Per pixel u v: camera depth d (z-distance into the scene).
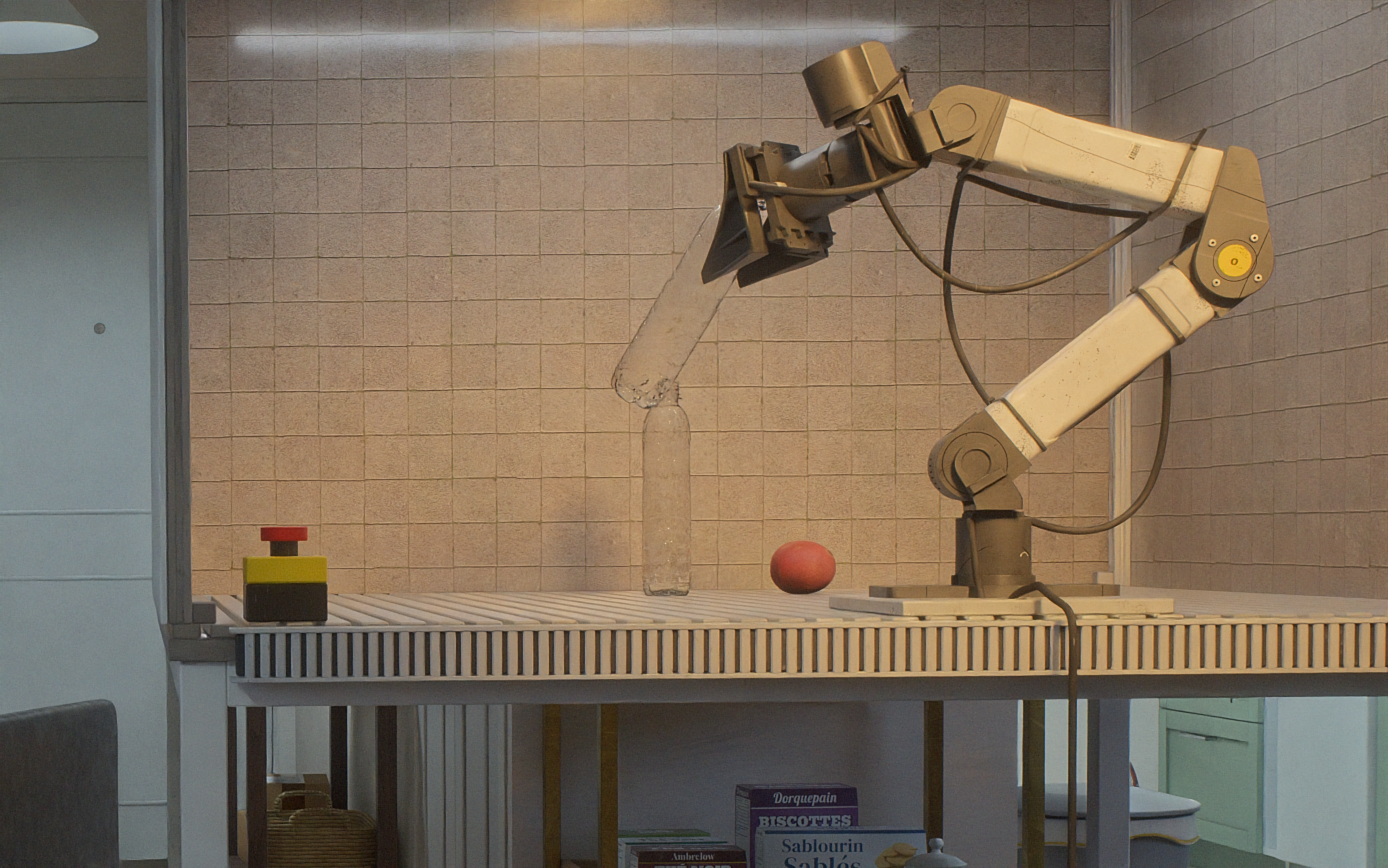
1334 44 2.558
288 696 2.137
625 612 2.310
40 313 7.078
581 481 3.141
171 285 2.117
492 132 3.128
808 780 3.657
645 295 3.130
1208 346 2.873
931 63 3.110
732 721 3.654
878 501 3.132
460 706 4.137
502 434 3.142
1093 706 3.103
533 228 3.131
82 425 7.090
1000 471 2.182
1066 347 2.201
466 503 3.146
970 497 2.200
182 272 2.116
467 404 3.141
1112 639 2.078
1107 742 3.088
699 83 3.119
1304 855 6.239
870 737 3.655
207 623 2.129
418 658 2.093
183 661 2.139
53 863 3.127
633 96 3.121
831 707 3.653
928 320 3.122
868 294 3.123
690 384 3.133
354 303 3.140
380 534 3.150
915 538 3.132
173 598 2.126
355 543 3.152
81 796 3.215
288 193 3.138
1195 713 6.908
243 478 3.152
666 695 2.128
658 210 3.126
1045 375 2.193
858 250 3.121
